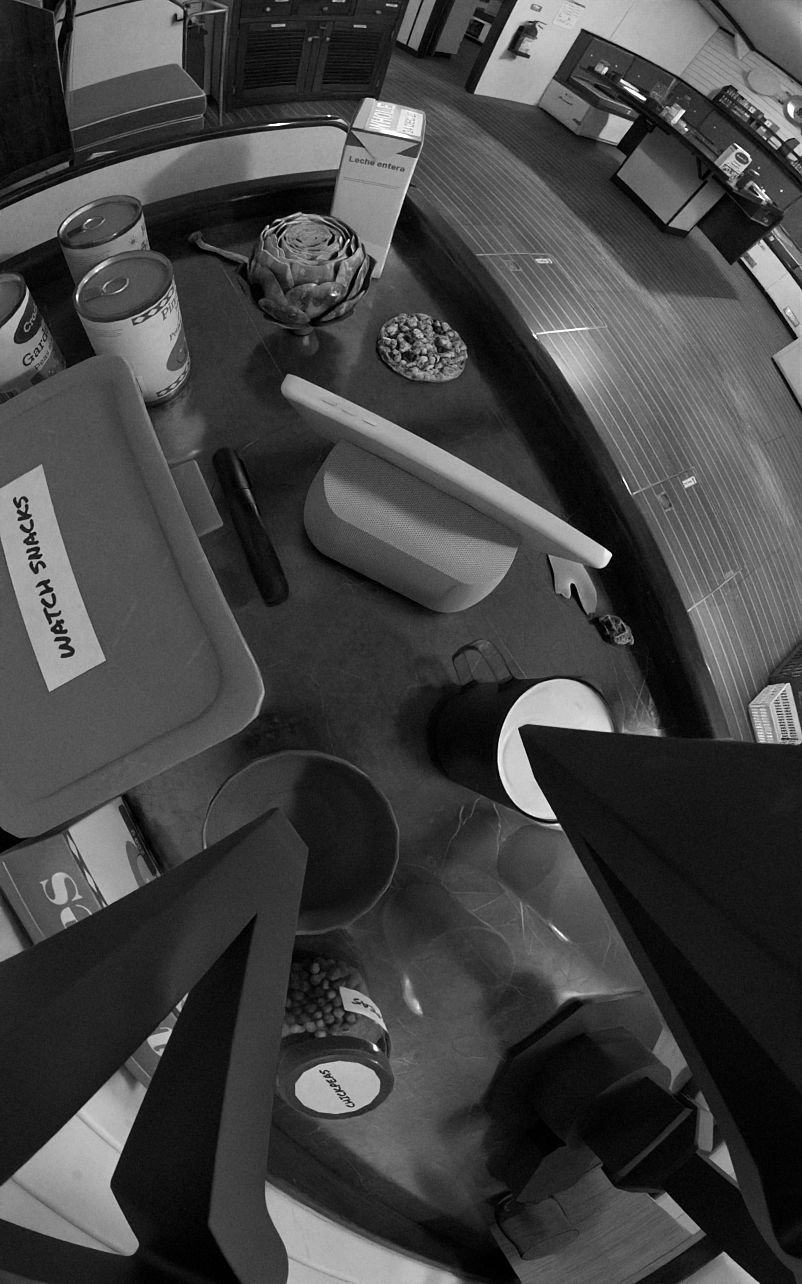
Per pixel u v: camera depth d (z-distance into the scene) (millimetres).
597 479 384
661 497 1641
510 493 222
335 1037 198
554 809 59
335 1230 166
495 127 2019
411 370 384
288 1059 185
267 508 342
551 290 1711
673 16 1097
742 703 1601
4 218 280
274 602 333
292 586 338
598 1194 250
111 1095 148
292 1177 194
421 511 280
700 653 380
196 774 299
